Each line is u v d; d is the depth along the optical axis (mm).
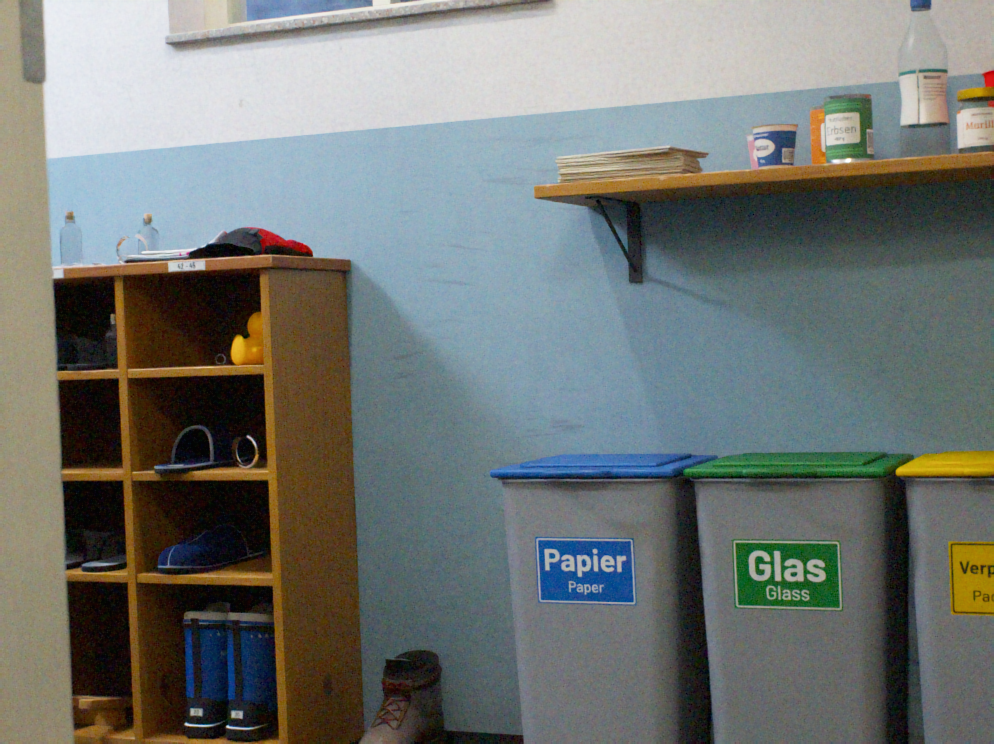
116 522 3421
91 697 3208
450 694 3160
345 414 3191
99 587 3443
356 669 3205
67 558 3251
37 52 1228
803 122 2868
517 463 3091
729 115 2916
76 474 3115
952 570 2531
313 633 3056
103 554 3214
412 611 3184
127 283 3072
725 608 2670
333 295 3159
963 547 2522
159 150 3360
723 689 2681
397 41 3152
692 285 2953
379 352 3190
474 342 3115
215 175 3313
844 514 2587
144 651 3091
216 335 3315
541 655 2796
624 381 3007
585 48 3012
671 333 2970
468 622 3141
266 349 2949
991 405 2767
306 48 3226
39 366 1222
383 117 3169
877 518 2581
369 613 3219
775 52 2882
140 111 3374
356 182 3195
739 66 2906
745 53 2901
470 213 3108
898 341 2821
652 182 2713
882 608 2597
